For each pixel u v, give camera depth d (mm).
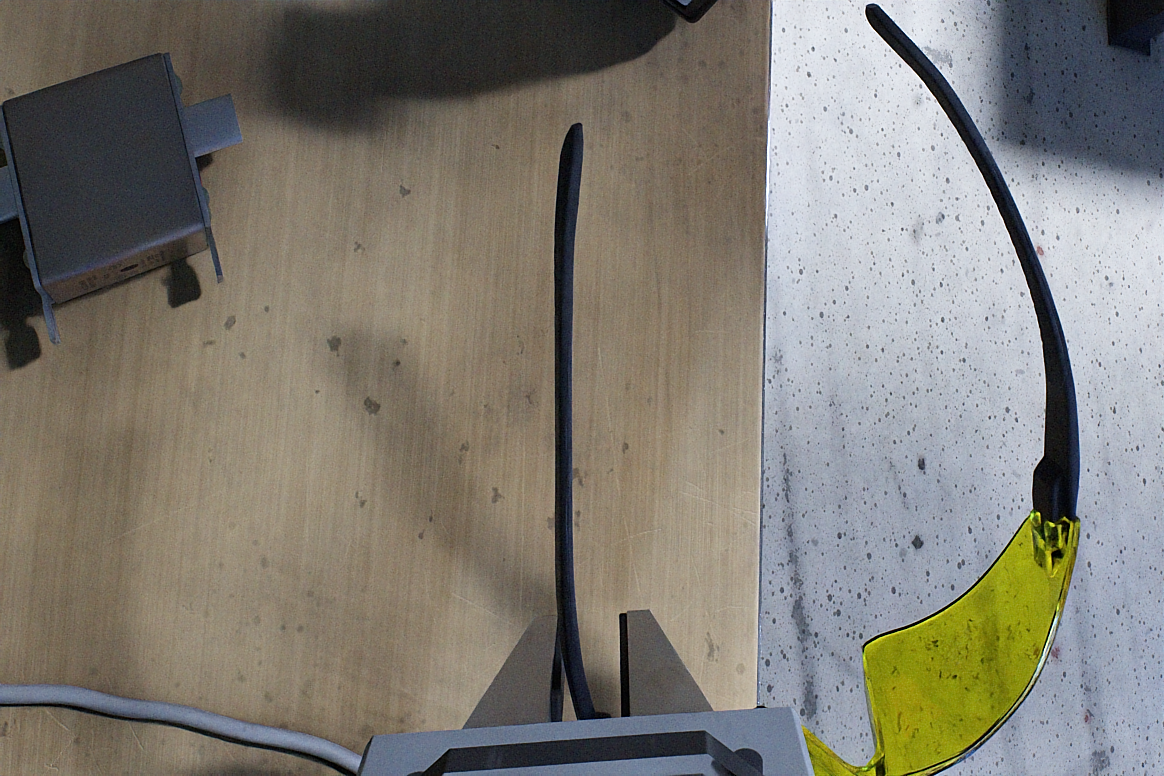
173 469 341
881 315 1564
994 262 1653
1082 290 1709
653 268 411
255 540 347
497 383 383
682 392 409
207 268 353
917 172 1623
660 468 401
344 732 349
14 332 329
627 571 391
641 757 167
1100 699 1614
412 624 361
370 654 355
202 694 335
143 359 342
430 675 361
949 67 1673
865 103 1605
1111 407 1698
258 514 348
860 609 1484
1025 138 1709
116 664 327
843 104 1590
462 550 370
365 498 361
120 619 329
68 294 328
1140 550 1681
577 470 389
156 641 332
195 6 362
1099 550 1651
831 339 1527
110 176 319
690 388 410
